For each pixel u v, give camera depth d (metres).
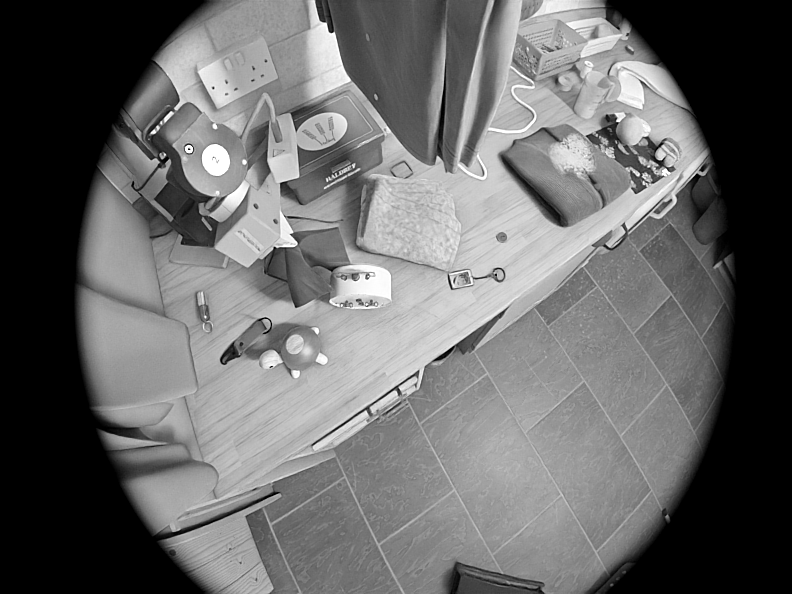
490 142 0.718
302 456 0.907
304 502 1.246
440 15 0.243
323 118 0.641
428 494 1.252
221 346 0.553
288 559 1.160
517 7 0.193
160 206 0.486
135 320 0.323
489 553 1.162
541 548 1.157
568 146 0.673
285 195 0.673
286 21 0.537
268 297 0.586
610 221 0.635
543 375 1.418
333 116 0.642
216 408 0.512
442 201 0.593
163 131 0.201
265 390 0.524
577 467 1.268
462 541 1.182
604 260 1.627
